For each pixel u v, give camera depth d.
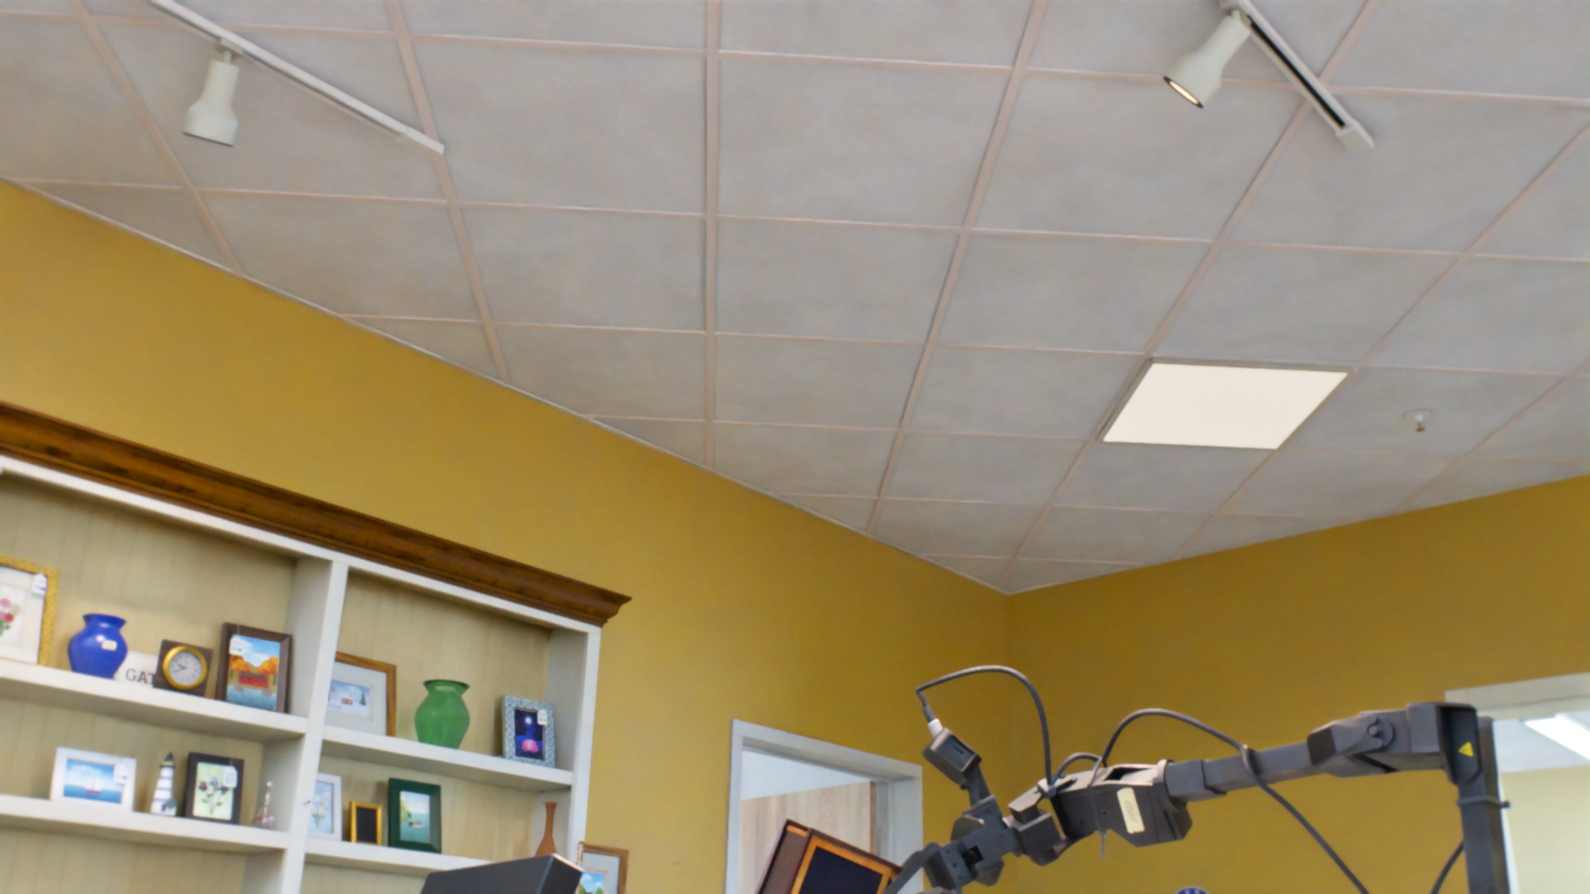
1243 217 3.354
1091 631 5.819
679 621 4.645
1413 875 4.717
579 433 4.515
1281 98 2.935
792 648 5.027
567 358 4.140
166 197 3.395
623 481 4.608
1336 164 3.146
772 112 3.024
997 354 4.044
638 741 4.389
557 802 3.966
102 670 3.077
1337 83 2.886
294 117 3.085
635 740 4.381
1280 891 4.991
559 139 3.135
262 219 3.476
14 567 3.089
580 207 3.388
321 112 3.066
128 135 3.164
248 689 3.393
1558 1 2.647
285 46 2.864
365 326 3.979
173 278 3.605
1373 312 3.761
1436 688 4.849
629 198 3.347
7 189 3.345
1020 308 3.791
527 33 2.808
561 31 2.799
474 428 4.207
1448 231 3.387
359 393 3.937
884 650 5.418
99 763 3.076
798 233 3.471
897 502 5.157
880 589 5.491
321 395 3.845
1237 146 3.094
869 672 5.318
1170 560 5.663
